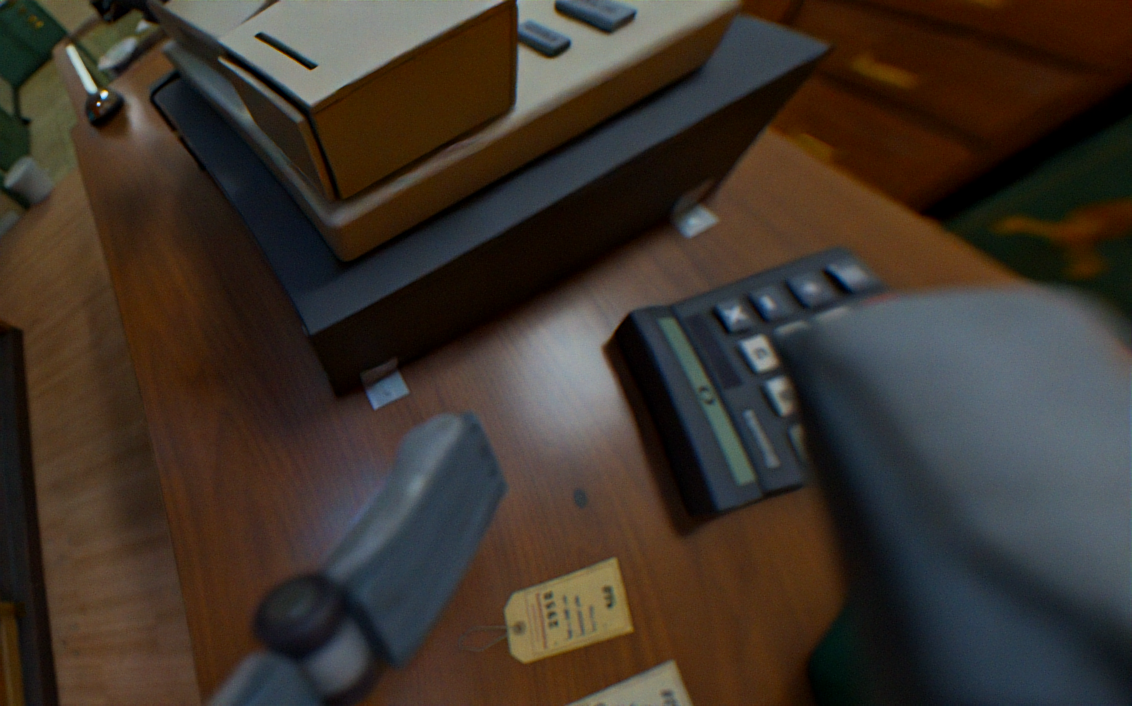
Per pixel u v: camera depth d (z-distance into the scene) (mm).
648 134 79
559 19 88
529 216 138
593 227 135
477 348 230
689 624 78
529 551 172
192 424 397
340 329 223
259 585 307
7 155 2770
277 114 169
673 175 87
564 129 109
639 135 83
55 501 1746
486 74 104
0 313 2529
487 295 200
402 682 206
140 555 1393
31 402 2051
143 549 1393
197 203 472
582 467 156
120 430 1619
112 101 651
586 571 138
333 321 218
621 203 114
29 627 1516
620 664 102
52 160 2754
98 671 1349
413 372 265
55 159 2727
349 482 282
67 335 2012
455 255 170
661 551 102
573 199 121
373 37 117
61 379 1947
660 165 85
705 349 90
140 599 1337
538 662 144
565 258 163
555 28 91
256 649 289
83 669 1393
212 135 328
